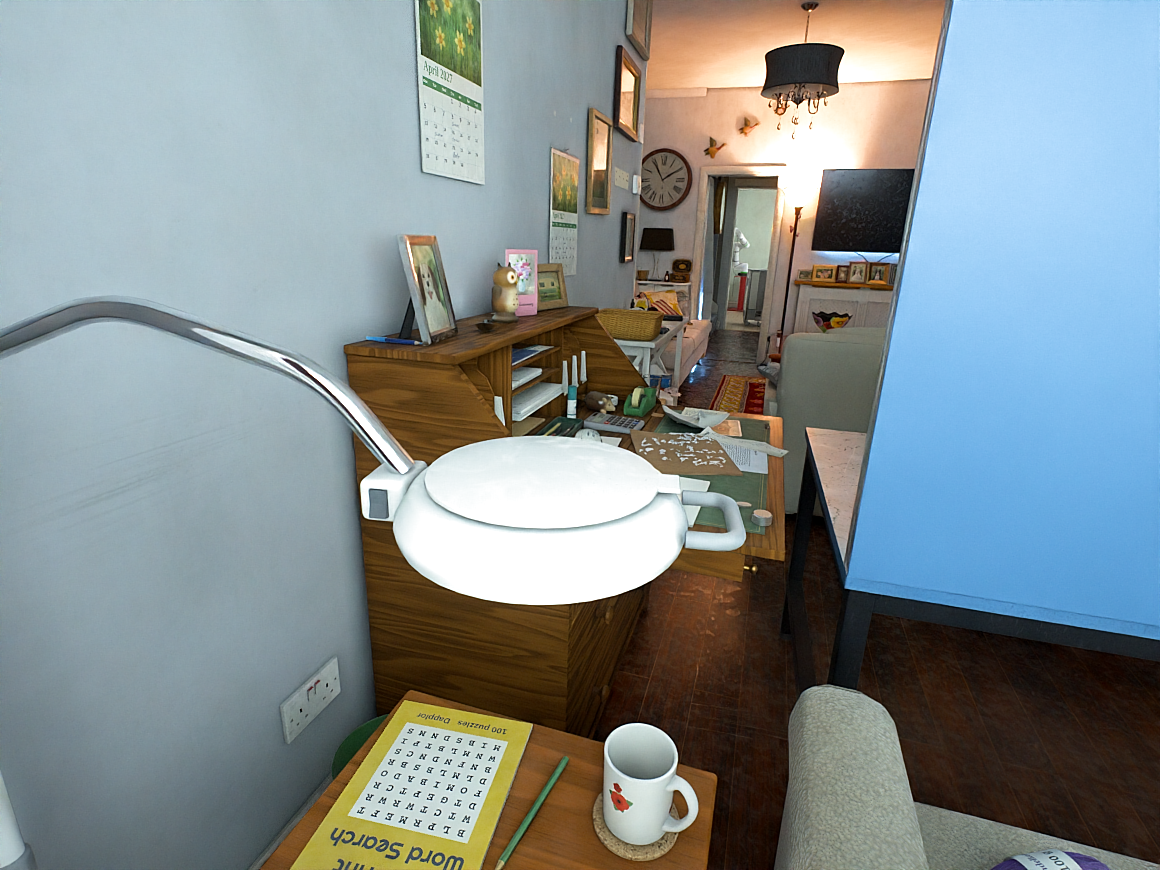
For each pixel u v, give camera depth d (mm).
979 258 815
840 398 2523
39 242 656
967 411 871
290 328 1015
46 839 737
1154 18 702
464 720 830
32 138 639
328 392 371
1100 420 829
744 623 2039
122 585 790
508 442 422
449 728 816
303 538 1105
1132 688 1788
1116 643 918
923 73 5252
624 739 709
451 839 665
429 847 655
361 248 1163
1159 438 816
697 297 6557
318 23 994
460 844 660
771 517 1078
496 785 733
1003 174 782
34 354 664
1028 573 909
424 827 677
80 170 686
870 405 2494
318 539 1144
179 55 779
